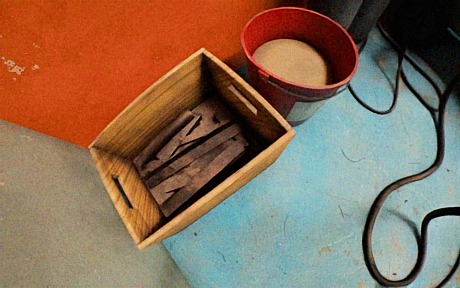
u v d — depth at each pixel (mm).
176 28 297
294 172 464
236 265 482
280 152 356
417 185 346
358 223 401
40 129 305
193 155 434
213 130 399
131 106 354
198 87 427
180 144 454
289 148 472
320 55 317
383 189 384
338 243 413
